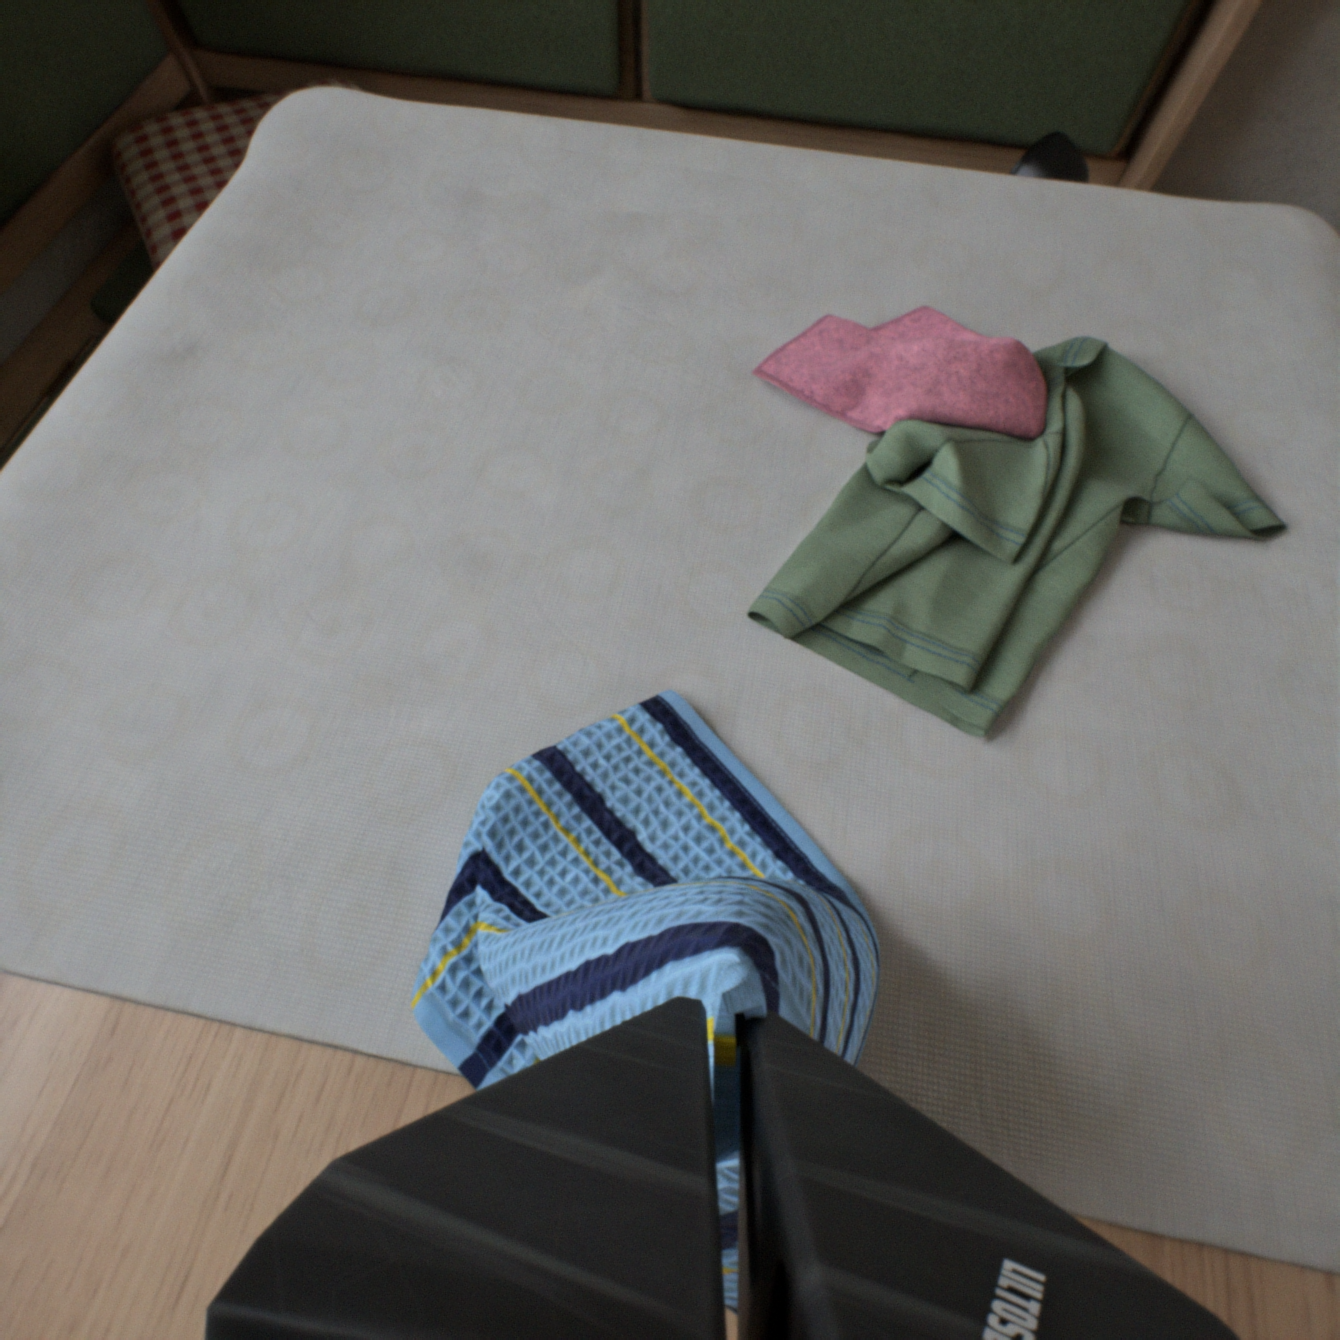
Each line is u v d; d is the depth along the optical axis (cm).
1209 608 38.4
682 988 11.5
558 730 34.8
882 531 39.2
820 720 35.3
